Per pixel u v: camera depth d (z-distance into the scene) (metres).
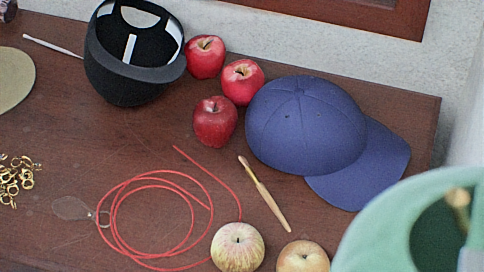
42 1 1.794
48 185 1.562
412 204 0.551
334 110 1.516
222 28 1.724
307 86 1.544
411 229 0.665
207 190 1.563
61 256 1.480
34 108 1.661
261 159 1.582
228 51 1.757
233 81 1.615
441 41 1.606
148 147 1.614
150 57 1.722
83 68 1.720
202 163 1.596
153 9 1.699
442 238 0.668
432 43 1.615
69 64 1.725
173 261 1.480
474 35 1.575
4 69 1.696
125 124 1.643
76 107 1.664
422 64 1.660
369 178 1.536
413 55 1.649
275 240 1.507
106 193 1.555
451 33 1.585
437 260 0.674
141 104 1.671
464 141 1.400
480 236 0.505
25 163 1.585
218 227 1.519
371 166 1.545
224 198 1.554
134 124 1.643
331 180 1.541
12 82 1.680
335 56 1.703
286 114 1.517
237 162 1.598
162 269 1.467
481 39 1.503
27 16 1.798
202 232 1.513
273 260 1.484
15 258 1.480
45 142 1.616
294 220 1.530
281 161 1.544
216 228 1.518
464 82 1.665
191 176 1.579
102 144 1.616
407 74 1.689
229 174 1.583
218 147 1.600
